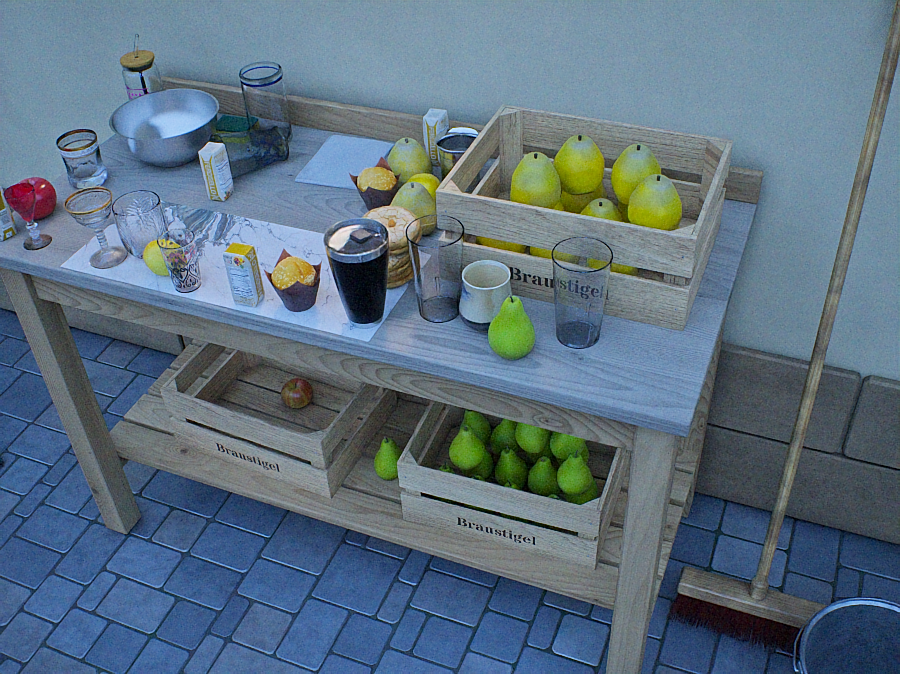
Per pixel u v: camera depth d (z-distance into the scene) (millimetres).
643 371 1422
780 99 1646
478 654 2002
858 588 2081
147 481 2395
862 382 1937
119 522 2241
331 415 2213
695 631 2019
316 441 1937
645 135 1631
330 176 1863
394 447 2031
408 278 1593
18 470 2437
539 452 2034
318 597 2122
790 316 1907
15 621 2096
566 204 1662
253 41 1988
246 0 1932
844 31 1536
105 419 2567
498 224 1494
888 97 1503
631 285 1469
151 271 1656
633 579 1646
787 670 1940
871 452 2014
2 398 2643
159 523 2294
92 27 2128
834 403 1973
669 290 1448
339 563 2188
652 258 1425
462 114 1908
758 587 1922
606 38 1698
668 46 1664
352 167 1885
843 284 1644
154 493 2365
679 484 2037
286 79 2017
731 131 1716
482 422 2082
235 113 2076
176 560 2208
